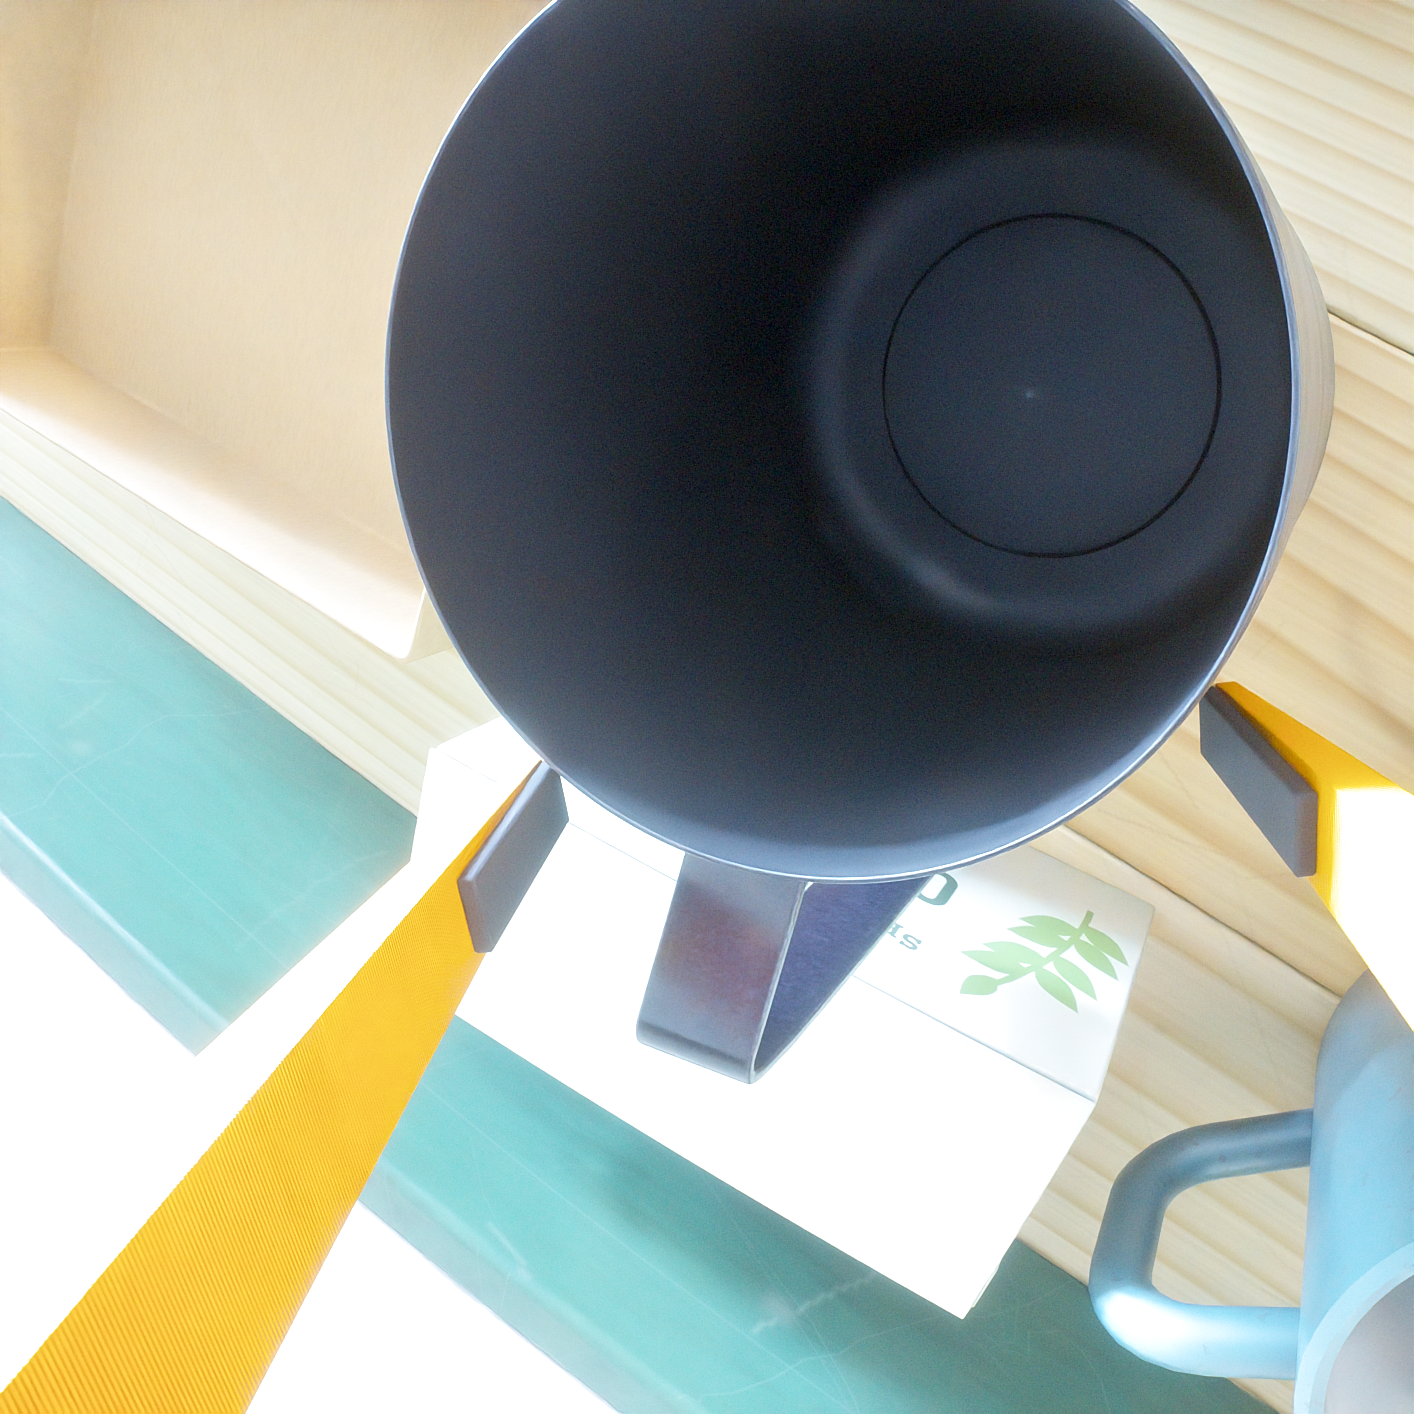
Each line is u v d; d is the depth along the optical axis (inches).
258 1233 2.70
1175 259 7.84
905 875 4.30
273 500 11.76
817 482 9.37
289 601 12.76
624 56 4.69
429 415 5.11
